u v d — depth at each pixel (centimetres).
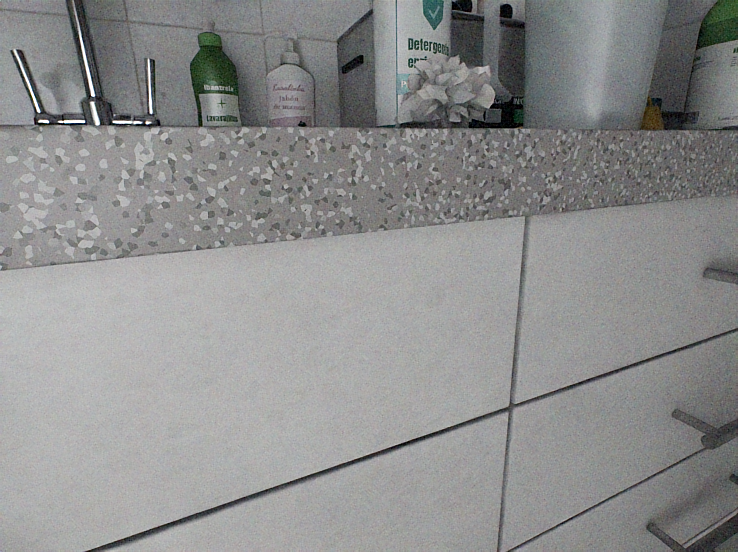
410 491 26.1
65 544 17.8
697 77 65.3
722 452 45.6
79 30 50.8
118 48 59.3
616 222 27.8
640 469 38.4
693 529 47.9
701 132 22.8
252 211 13.7
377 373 22.5
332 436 22.3
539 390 28.9
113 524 18.5
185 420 18.6
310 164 14.1
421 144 15.7
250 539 21.8
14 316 14.9
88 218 11.8
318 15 69.4
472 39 51.6
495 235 23.5
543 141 18.2
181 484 19.3
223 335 18.3
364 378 22.2
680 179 23.1
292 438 21.3
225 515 20.8
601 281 28.7
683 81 82.4
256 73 67.7
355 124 57.1
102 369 16.6
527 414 29.1
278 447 21.1
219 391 18.9
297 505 22.6
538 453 30.9
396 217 16.0
